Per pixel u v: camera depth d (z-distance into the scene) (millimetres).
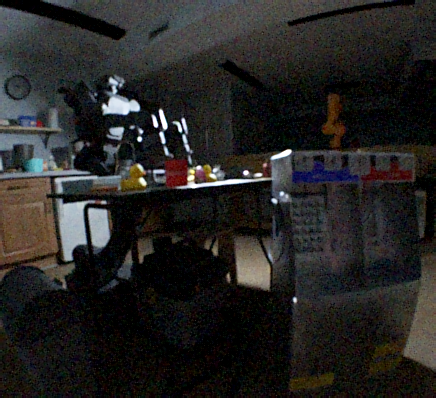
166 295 865
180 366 868
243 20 1694
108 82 1233
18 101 1993
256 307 1328
